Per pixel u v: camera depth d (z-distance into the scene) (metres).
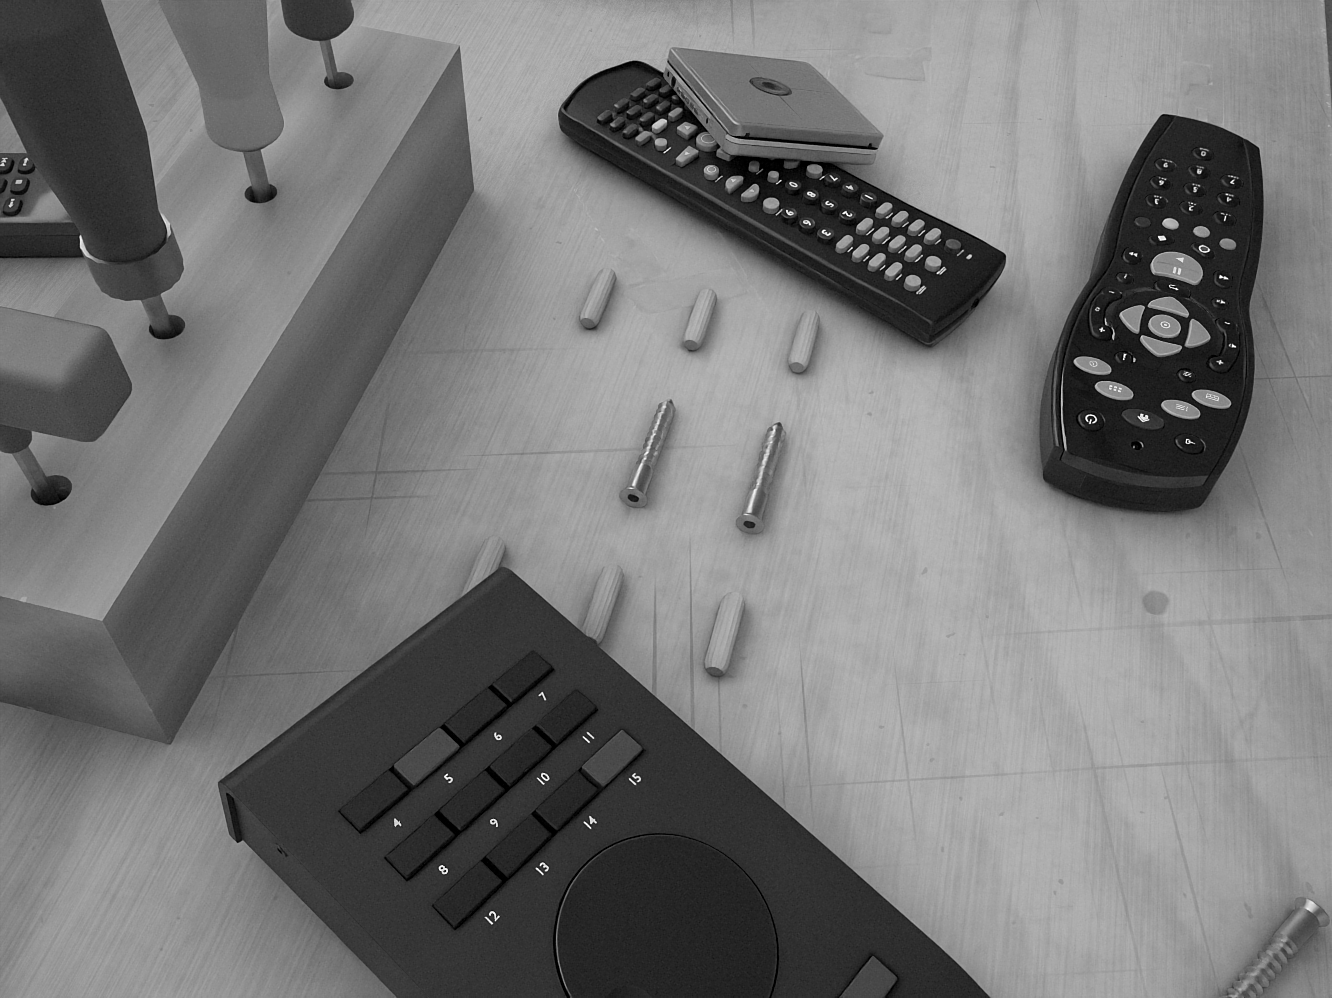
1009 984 0.371
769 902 0.349
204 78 0.411
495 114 0.604
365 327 0.484
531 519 0.464
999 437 0.495
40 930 0.370
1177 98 0.630
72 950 0.367
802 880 0.354
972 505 0.475
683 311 0.530
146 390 0.401
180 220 0.448
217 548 0.407
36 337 0.321
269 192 0.458
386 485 0.470
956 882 0.388
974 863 0.392
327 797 0.345
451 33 0.641
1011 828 0.399
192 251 0.439
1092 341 0.492
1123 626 0.445
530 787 0.357
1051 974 0.373
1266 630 0.447
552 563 0.452
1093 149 0.604
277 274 0.434
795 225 0.538
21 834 0.387
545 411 0.495
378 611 0.438
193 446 0.388
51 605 0.353
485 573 0.440
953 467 0.485
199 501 0.388
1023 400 0.507
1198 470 0.458
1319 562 0.465
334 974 0.366
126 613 0.362
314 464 0.466
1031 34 0.658
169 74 0.612
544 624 0.389
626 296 0.534
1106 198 0.583
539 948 0.331
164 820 0.391
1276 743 0.421
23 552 0.363
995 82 0.633
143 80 0.608
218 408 0.397
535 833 0.347
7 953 0.366
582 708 0.372
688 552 0.457
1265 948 0.376
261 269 0.435
